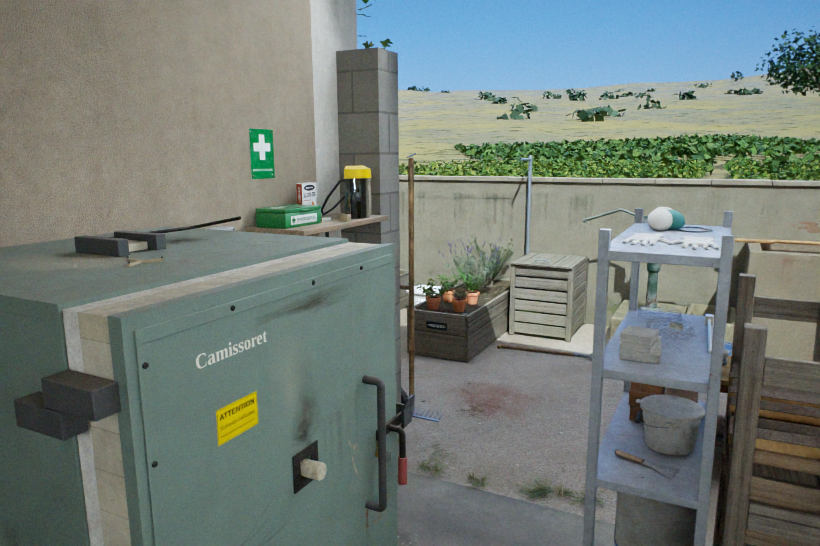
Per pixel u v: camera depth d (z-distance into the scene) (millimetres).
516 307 6091
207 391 1094
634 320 2357
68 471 1056
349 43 3117
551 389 4727
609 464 1984
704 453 1738
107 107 1940
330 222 2705
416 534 2924
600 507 3150
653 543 2305
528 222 6551
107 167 1958
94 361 975
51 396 961
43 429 987
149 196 2109
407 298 7277
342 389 1499
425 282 7335
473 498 3228
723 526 1756
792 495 1695
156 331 978
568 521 3022
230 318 1131
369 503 1647
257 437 1228
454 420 4186
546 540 2874
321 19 2892
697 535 1787
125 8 1968
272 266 1363
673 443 2026
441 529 2962
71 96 1832
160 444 1009
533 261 6063
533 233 6628
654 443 2065
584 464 3586
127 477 983
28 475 1117
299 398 1344
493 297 6022
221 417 1131
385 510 1760
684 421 1987
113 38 1939
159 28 2090
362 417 1598
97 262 1372
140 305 1014
